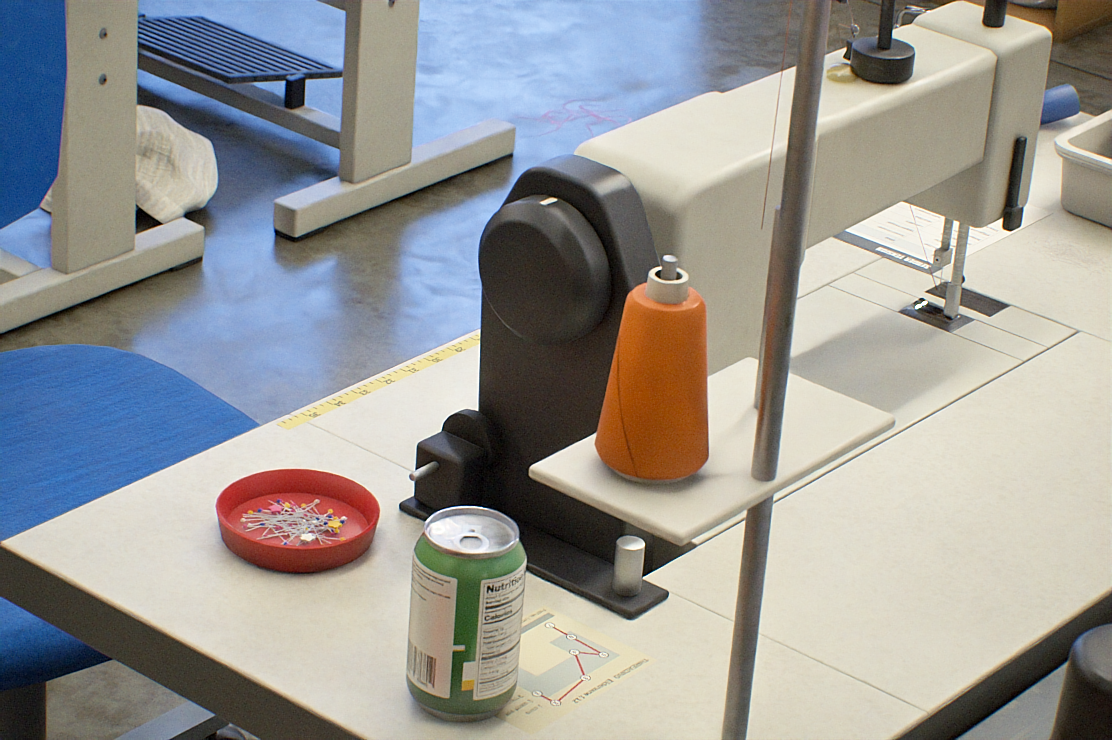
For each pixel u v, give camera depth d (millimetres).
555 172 1982
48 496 2685
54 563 1999
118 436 2789
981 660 1973
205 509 2074
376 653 1930
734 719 1785
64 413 2821
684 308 1668
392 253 4303
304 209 4301
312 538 2023
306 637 1941
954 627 2007
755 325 2123
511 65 4967
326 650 1929
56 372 2884
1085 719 1500
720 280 2069
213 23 4837
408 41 4364
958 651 1981
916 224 2575
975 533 2119
